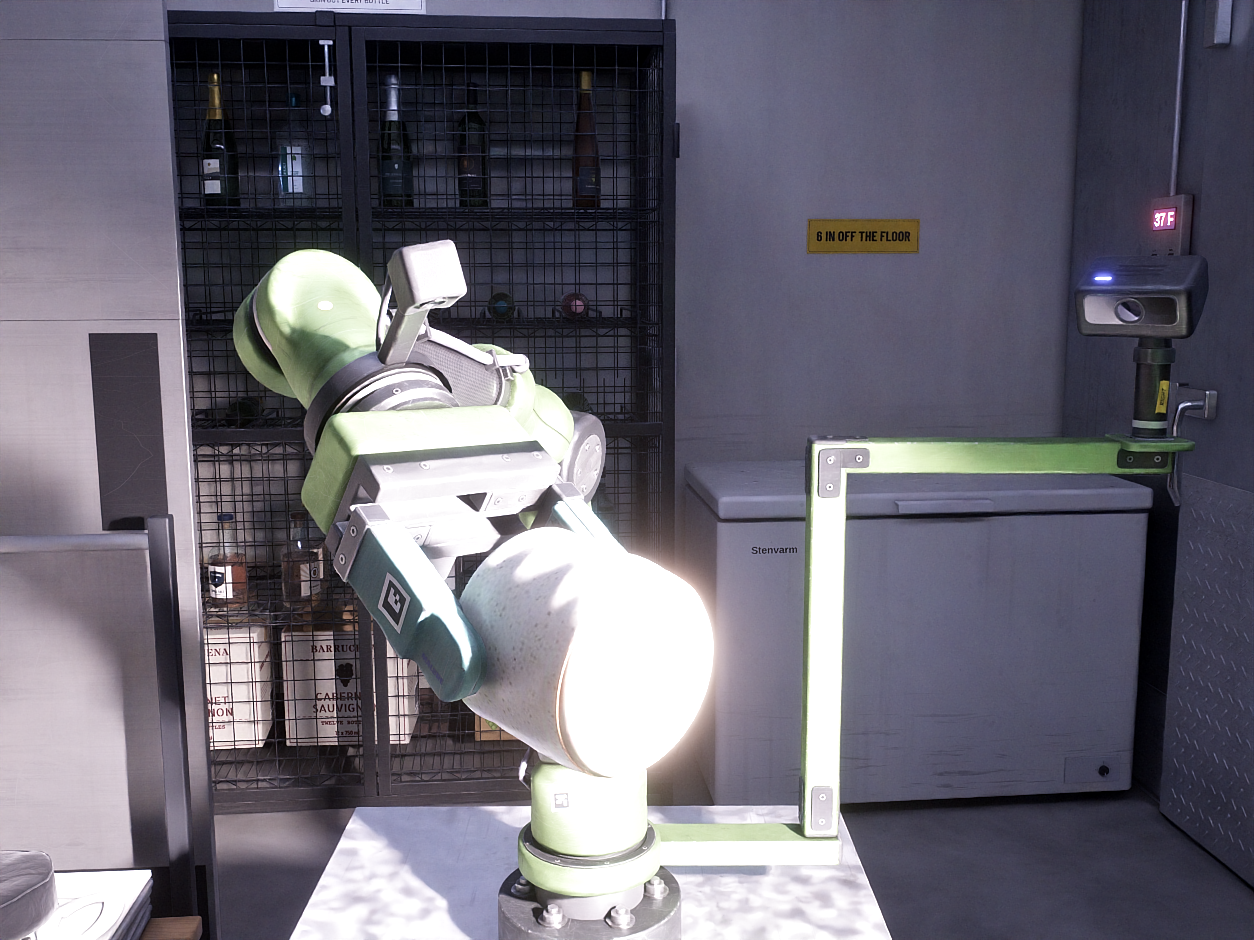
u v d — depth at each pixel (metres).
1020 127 3.536
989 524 2.995
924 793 3.088
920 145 3.514
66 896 1.678
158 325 1.785
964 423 3.655
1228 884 2.739
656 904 1.082
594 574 0.432
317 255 0.577
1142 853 2.888
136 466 1.813
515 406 0.751
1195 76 2.939
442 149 3.380
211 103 2.837
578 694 0.412
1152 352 1.036
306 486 0.507
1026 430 3.679
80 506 1.818
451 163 3.388
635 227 3.467
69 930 1.589
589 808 1.051
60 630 1.844
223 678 3.181
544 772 1.069
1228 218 2.745
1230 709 2.769
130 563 1.836
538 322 3.183
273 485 3.474
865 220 3.529
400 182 2.878
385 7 2.731
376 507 0.469
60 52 1.719
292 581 2.897
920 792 3.086
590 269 3.472
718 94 3.434
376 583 0.459
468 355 0.704
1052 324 3.636
